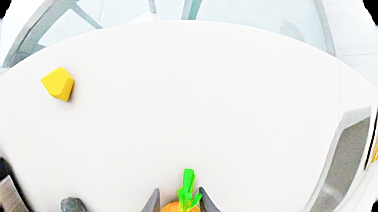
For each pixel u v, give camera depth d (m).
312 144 0.119
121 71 0.086
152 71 0.089
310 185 0.134
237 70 0.095
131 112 0.091
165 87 0.091
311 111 0.111
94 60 0.082
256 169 0.111
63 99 0.078
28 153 0.082
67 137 0.087
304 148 0.117
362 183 0.275
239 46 0.092
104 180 0.097
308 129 0.114
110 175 0.097
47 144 0.085
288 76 0.101
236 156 0.106
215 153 0.103
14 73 0.065
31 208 0.091
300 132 0.112
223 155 0.104
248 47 0.093
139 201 0.103
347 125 0.129
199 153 0.102
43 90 0.078
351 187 0.231
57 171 0.090
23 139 0.079
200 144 0.100
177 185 0.104
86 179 0.095
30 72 0.071
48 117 0.082
